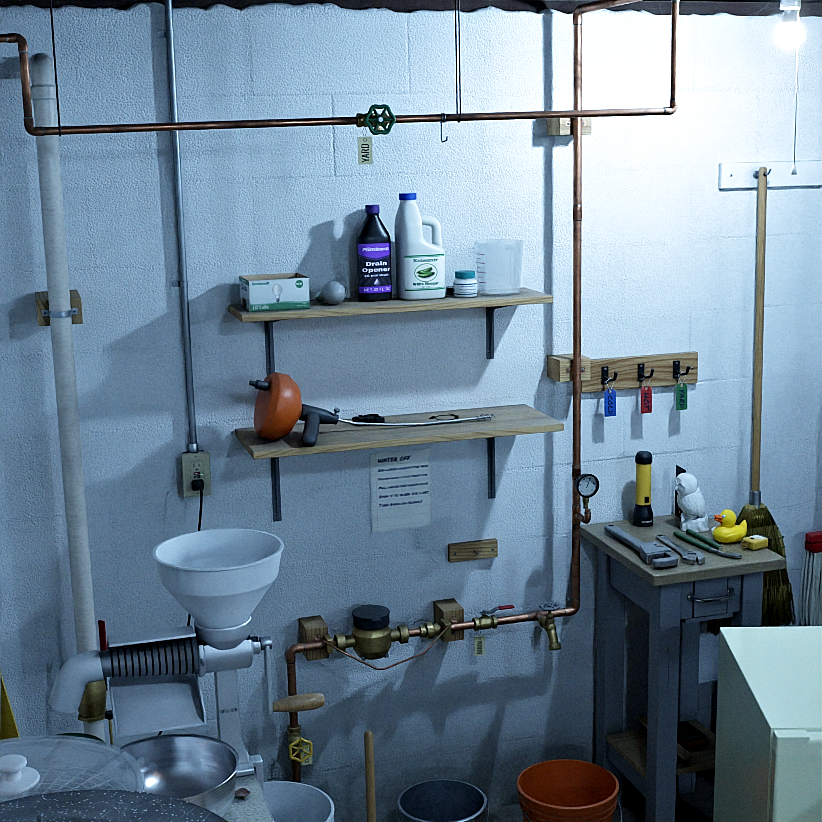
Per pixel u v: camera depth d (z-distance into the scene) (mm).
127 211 3171
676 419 3725
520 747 3787
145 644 2091
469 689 3700
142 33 3100
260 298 3143
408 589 3584
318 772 3613
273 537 2152
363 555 3526
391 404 3466
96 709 3139
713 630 3819
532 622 3717
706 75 3547
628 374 3630
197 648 2090
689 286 3656
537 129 3436
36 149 3081
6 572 3254
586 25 3420
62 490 3256
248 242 3272
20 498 3229
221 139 3204
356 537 3510
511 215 3461
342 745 3617
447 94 3346
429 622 3507
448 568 3607
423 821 3281
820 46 3630
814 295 3780
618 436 3682
